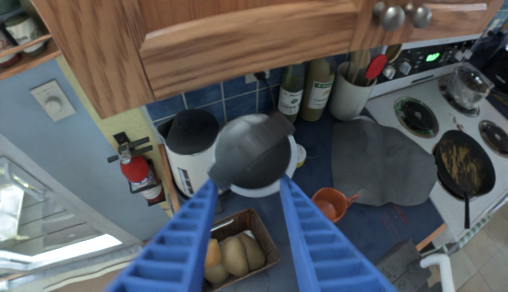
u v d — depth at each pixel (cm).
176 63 20.3
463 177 66.4
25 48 31.8
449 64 92.5
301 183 68.4
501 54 90.2
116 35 15.8
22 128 47.8
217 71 22.8
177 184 62.2
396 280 16.3
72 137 58.3
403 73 82.0
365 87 67.4
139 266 9.1
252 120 16.3
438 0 26.0
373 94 85.5
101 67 17.3
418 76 89.0
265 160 16.1
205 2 17.7
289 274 54.8
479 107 88.6
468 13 29.3
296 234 11.5
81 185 74.9
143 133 69.5
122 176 80.8
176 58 19.9
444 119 83.1
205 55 20.8
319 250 10.2
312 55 25.8
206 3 17.8
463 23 31.0
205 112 53.5
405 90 91.1
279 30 21.6
